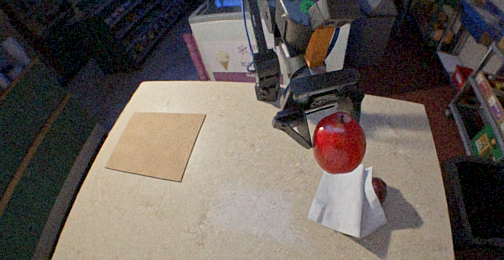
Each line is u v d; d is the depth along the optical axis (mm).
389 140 688
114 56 2155
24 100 890
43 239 1058
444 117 1869
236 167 644
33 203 997
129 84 2255
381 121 730
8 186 802
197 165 649
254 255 514
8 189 798
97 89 2276
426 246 508
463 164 947
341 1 173
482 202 1060
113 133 730
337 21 190
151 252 506
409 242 518
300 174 630
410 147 673
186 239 530
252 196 596
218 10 1608
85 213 552
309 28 214
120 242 513
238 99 792
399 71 2216
